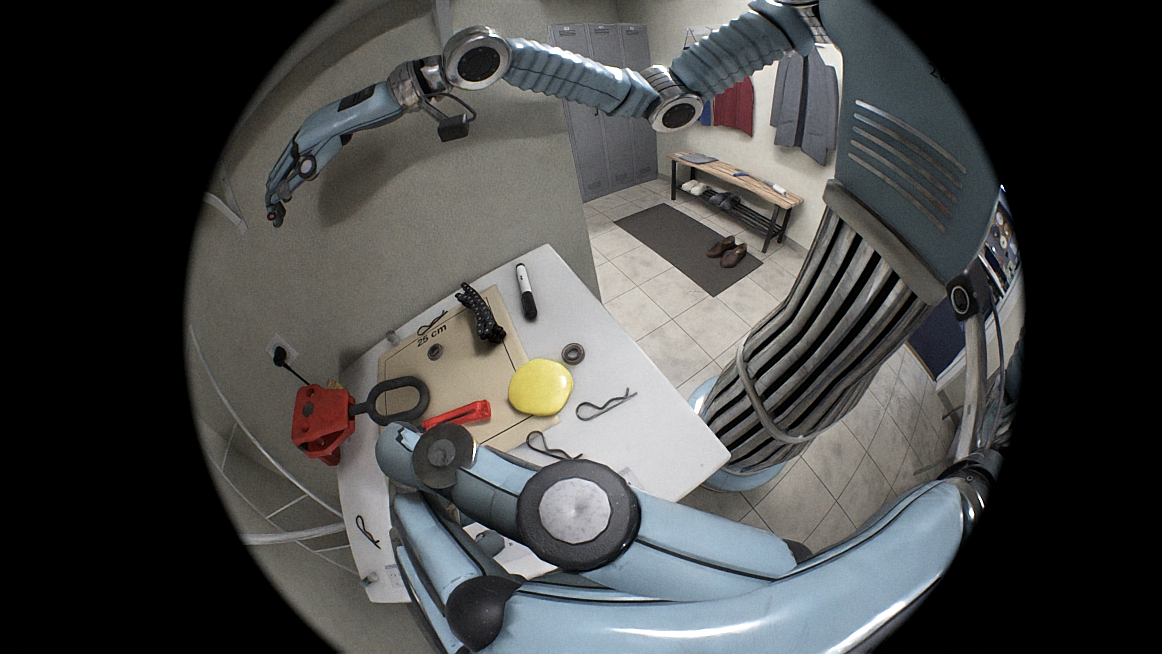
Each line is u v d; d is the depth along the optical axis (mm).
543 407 290
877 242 160
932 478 398
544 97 321
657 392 299
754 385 464
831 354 298
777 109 1017
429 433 53
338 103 81
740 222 1946
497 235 463
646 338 1362
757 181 1518
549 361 330
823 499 696
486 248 468
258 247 133
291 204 161
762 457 505
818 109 777
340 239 270
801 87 756
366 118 110
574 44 1212
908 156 79
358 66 102
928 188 72
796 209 1461
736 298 1447
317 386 222
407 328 430
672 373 1220
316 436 178
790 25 94
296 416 170
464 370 351
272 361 236
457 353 372
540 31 219
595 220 2168
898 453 643
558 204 490
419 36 129
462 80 142
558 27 1038
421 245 383
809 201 1323
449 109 257
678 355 1275
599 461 258
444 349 381
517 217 461
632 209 2220
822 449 839
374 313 394
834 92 599
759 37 137
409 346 397
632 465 251
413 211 336
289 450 333
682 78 245
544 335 373
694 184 2040
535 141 375
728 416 572
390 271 372
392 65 143
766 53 160
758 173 1578
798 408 350
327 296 301
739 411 534
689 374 1204
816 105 767
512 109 312
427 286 440
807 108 830
